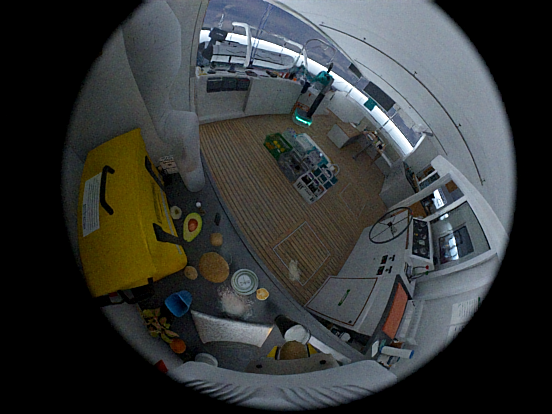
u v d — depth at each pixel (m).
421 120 1.909
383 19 0.306
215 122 1.897
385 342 0.270
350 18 0.552
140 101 0.180
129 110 0.164
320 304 0.917
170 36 0.055
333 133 3.142
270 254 1.249
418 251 0.837
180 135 0.225
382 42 0.640
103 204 0.075
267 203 1.566
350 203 2.237
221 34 1.576
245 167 1.702
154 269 0.111
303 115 2.771
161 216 0.257
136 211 0.136
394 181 2.725
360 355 0.212
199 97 1.384
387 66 1.145
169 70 0.099
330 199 2.062
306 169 1.931
